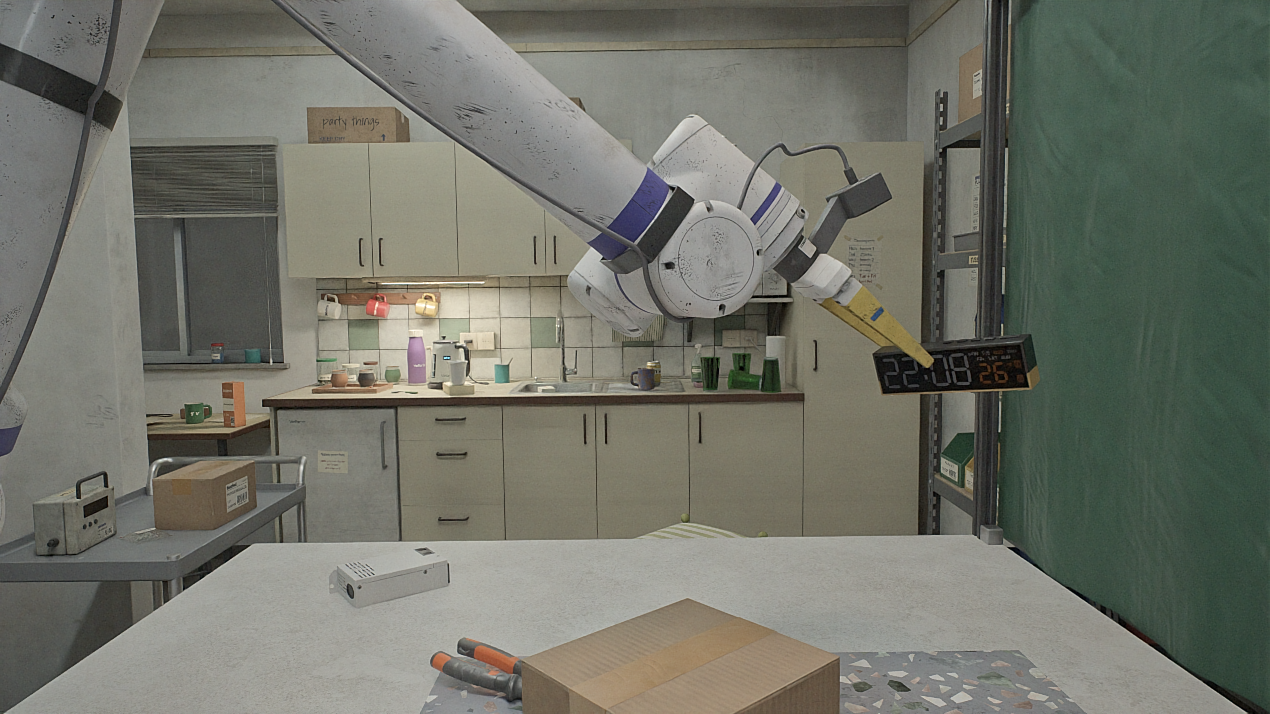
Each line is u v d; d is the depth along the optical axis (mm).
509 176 626
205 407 3965
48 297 2168
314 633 1059
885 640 1017
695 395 3463
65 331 2175
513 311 4053
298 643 1029
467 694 890
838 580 1226
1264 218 833
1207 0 897
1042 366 1261
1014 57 1363
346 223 3707
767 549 1375
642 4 3888
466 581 1241
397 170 3687
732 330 4022
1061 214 1198
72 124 668
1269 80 824
